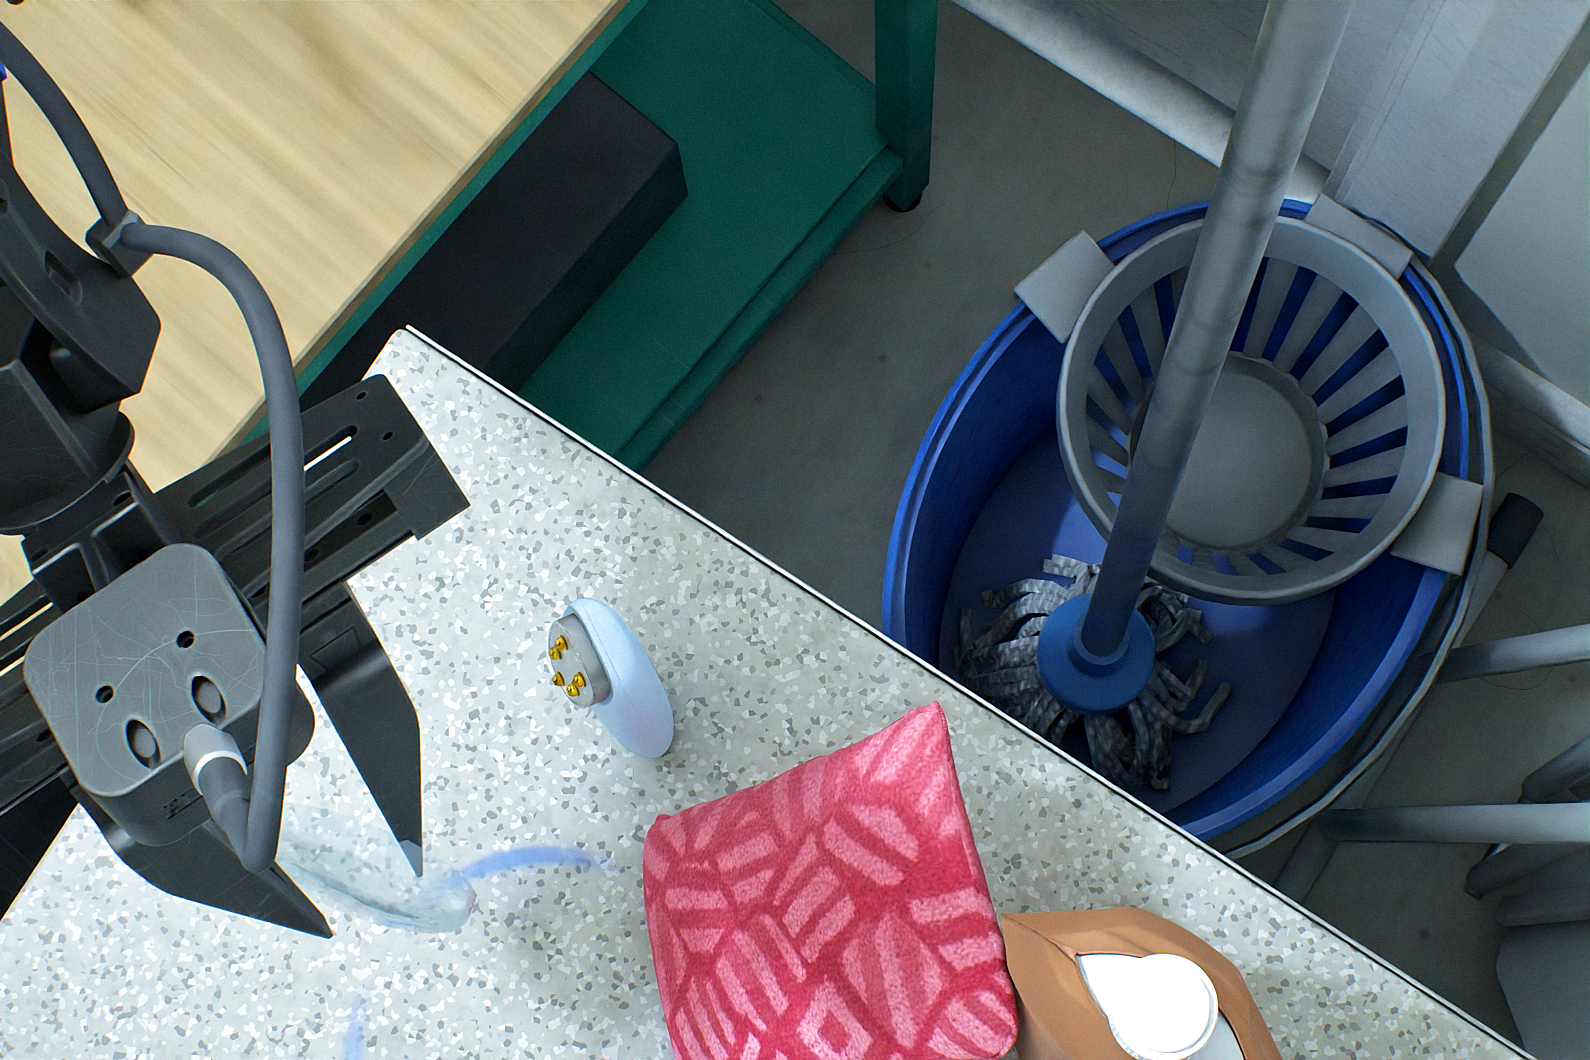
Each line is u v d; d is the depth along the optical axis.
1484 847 1.930
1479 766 1.939
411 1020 1.034
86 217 1.192
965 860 0.921
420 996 1.035
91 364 0.709
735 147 1.860
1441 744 1.942
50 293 0.698
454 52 1.199
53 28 1.205
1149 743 1.886
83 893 1.043
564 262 1.746
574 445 1.065
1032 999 0.866
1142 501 1.447
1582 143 1.534
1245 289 1.139
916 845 0.922
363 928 1.039
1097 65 2.016
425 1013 1.034
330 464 0.750
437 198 1.190
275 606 0.619
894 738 0.933
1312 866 1.908
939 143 2.012
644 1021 1.032
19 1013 1.037
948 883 0.918
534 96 1.199
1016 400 1.850
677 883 1.003
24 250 0.693
